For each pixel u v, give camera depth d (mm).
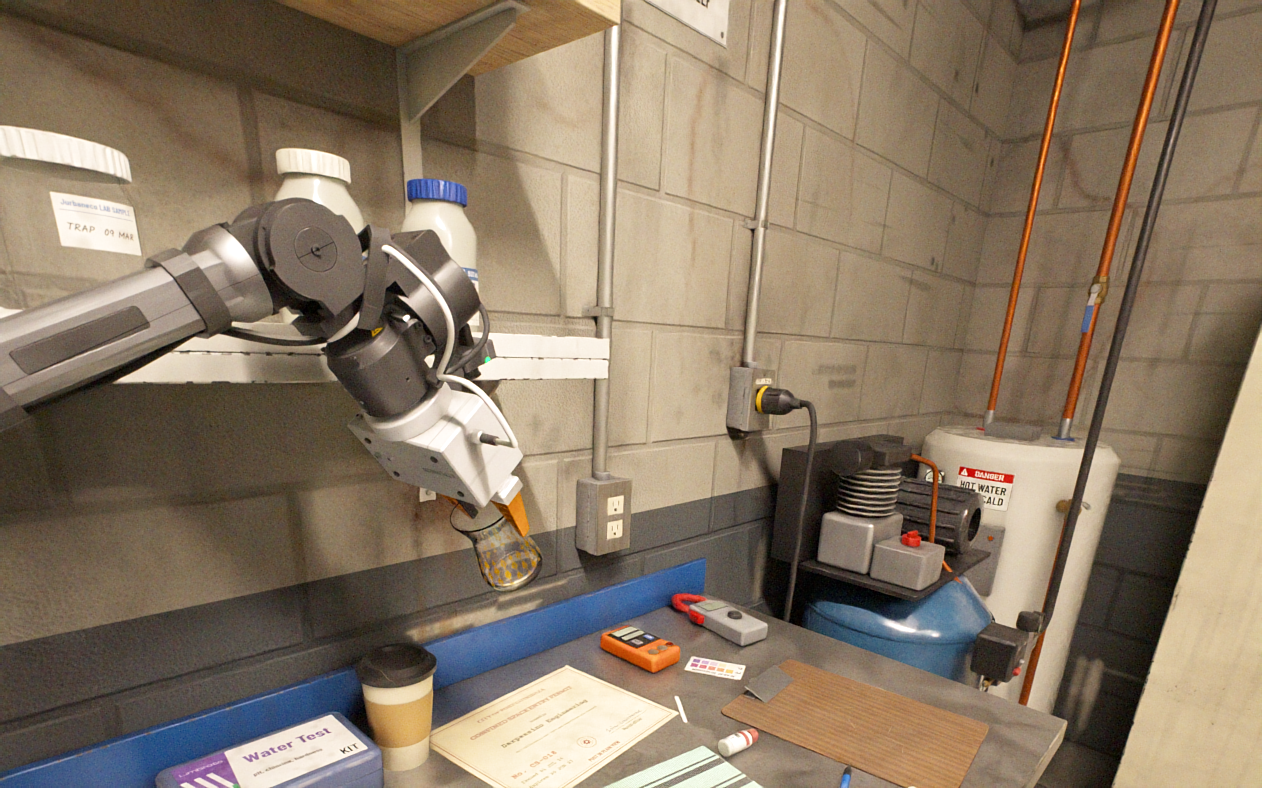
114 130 600
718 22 1085
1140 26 1792
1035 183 1775
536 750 855
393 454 549
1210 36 1711
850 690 1044
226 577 755
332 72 710
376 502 864
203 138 645
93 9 574
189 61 625
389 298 484
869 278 1652
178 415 684
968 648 1404
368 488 851
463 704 952
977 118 1877
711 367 1290
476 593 1016
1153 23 1775
